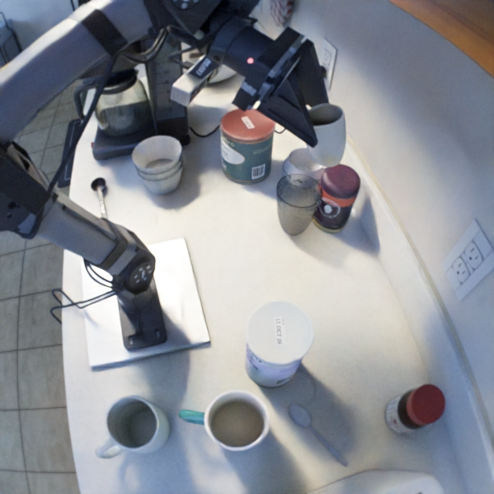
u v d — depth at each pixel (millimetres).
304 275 658
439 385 509
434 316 513
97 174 798
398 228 599
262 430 484
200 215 731
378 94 573
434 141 460
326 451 482
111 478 442
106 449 398
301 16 782
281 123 388
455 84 377
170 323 586
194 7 275
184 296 615
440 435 484
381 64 533
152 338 559
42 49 218
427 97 445
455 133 409
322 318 611
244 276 654
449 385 480
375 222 664
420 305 552
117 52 257
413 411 421
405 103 504
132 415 496
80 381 530
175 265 649
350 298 633
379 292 641
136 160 720
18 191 258
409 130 515
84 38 234
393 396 530
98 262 437
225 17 321
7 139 238
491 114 331
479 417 407
